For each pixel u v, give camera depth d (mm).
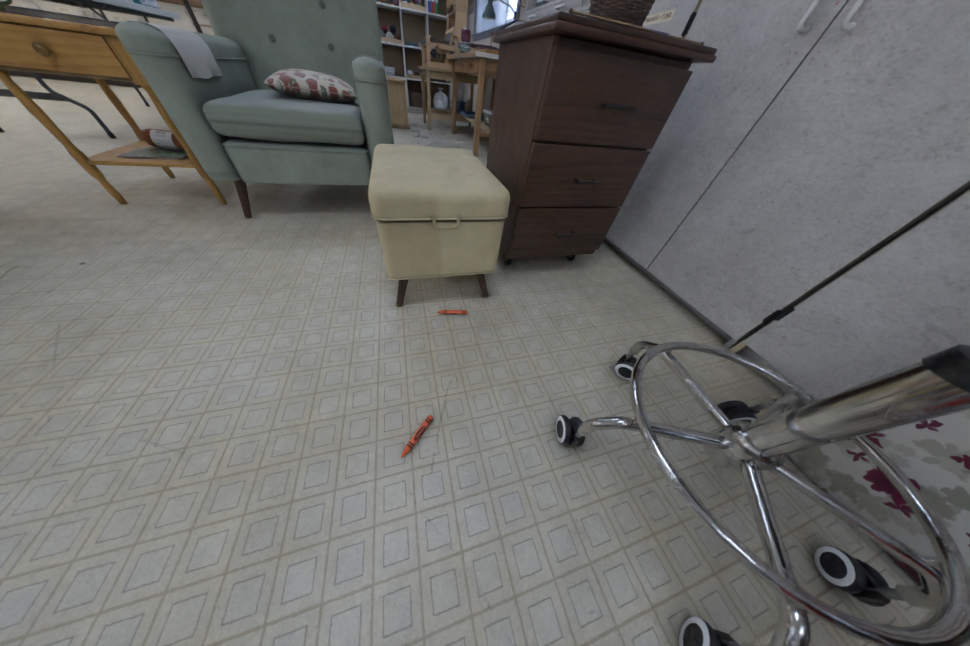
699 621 355
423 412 570
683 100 855
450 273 754
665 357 551
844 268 588
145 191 1211
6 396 505
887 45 497
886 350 528
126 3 1848
